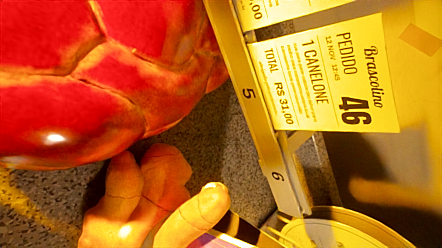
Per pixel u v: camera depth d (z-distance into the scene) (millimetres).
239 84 253
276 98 242
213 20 238
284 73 226
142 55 204
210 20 240
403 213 446
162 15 206
